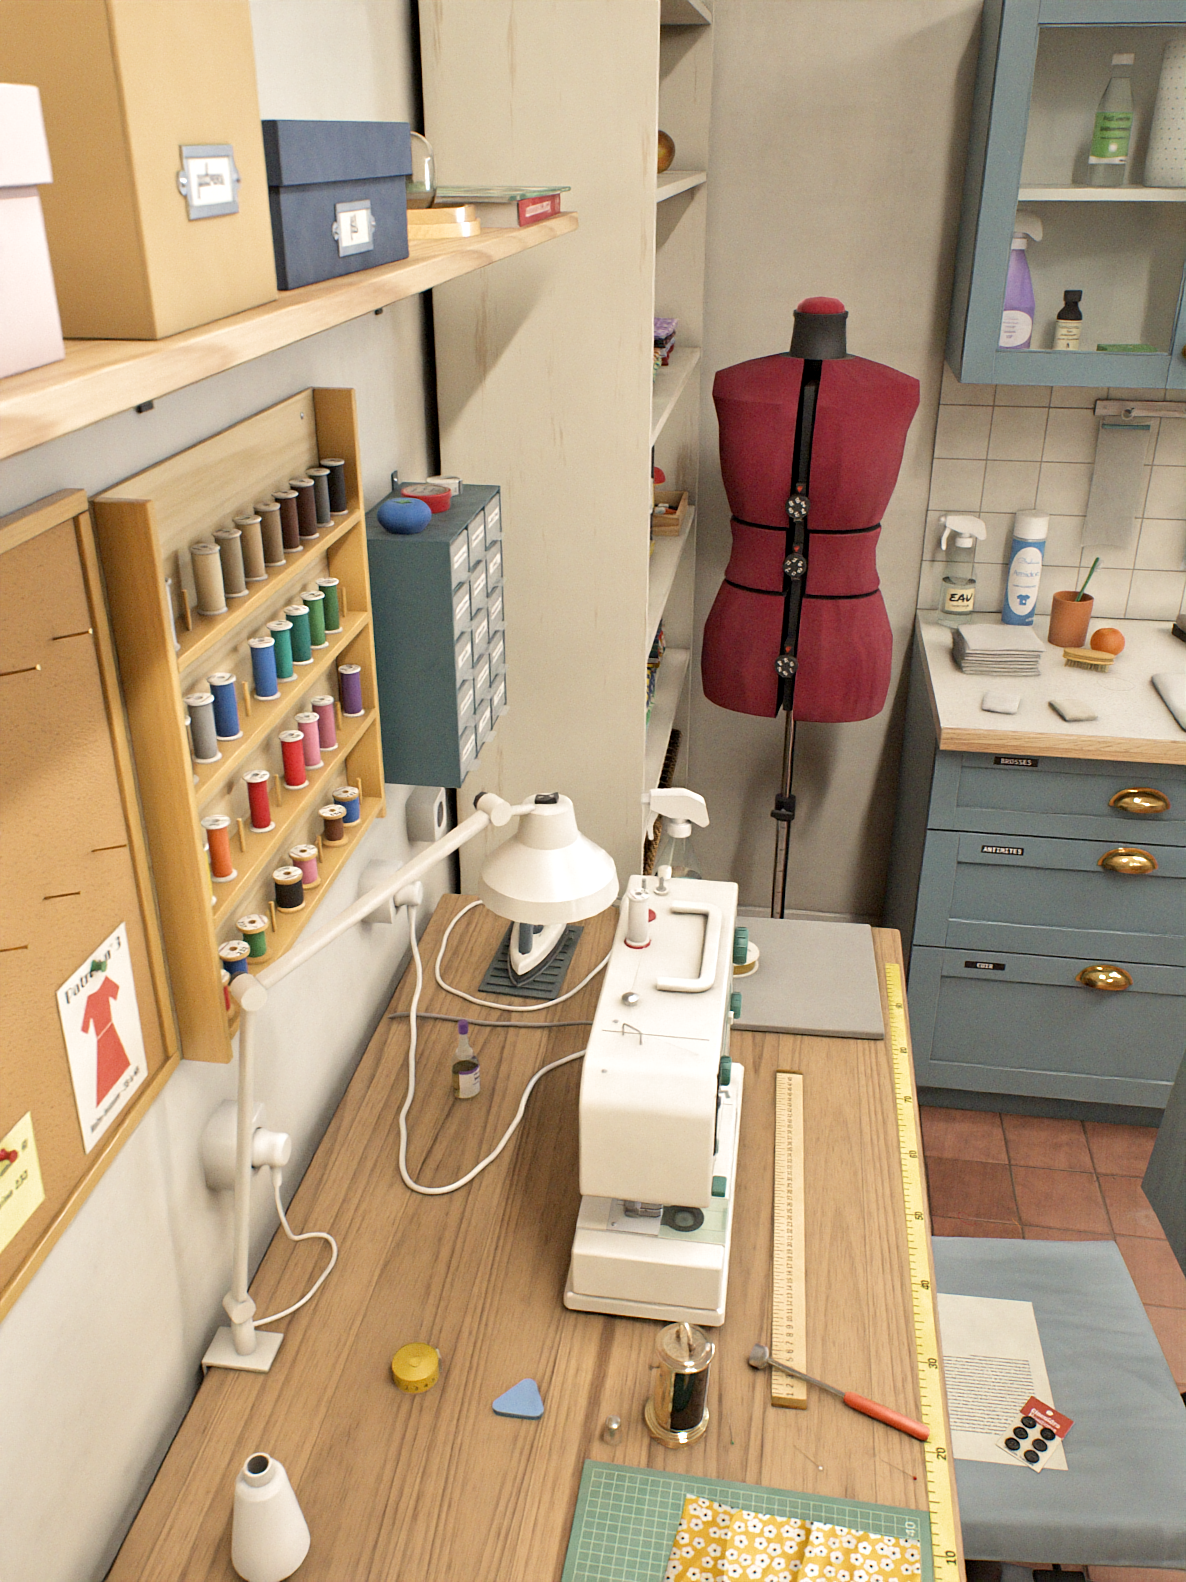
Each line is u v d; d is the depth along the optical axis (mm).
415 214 1199
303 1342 1315
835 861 3203
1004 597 2787
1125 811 2386
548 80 1680
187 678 1172
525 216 1379
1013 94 2198
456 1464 1195
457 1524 1144
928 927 2538
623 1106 1223
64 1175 1011
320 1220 1463
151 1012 1137
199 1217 1296
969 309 2348
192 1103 1262
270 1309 1352
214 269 675
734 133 2562
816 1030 1757
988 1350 1620
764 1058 1719
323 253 859
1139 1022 2567
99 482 1017
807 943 1939
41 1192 977
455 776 1667
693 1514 1148
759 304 2688
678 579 2900
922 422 2739
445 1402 1253
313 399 1431
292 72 1335
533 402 1856
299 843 1479
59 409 515
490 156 1728
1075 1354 1615
